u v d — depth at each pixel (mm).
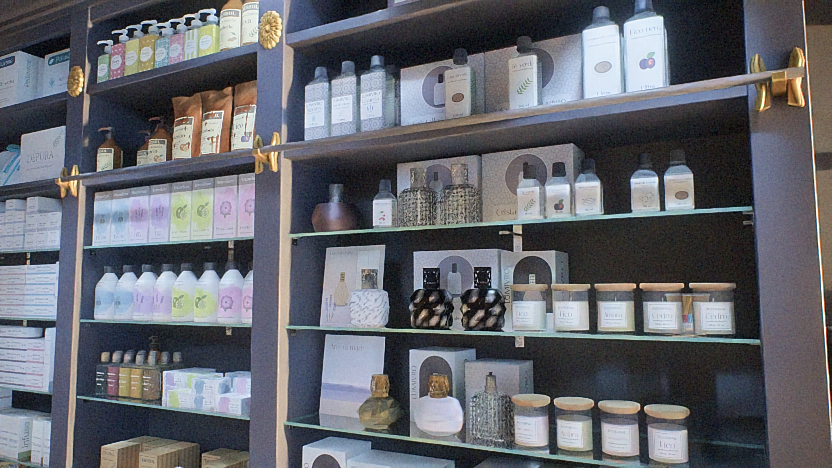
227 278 1800
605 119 1301
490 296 1425
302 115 1753
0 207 2404
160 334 2284
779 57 1120
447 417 1426
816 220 1073
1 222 2361
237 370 2090
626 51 1290
